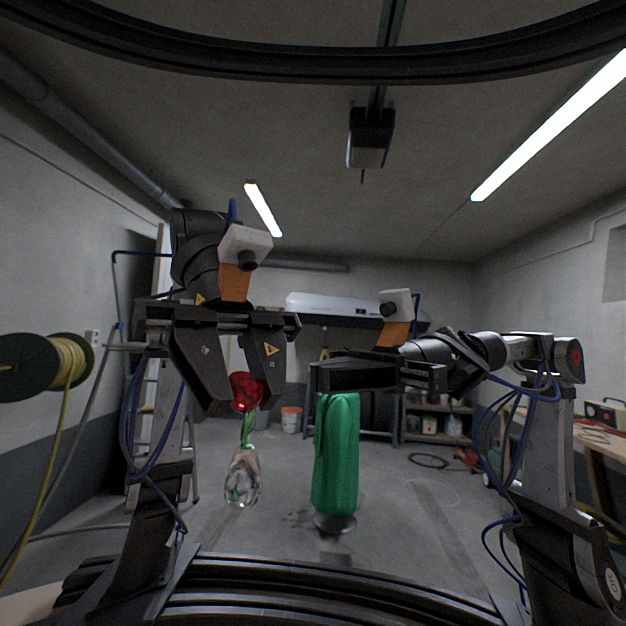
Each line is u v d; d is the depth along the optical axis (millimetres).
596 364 2427
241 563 629
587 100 1536
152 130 2027
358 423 2222
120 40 699
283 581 621
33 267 1881
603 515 2355
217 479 2774
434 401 4240
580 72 1516
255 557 644
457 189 2454
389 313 368
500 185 2363
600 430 1957
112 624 546
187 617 547
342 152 2066
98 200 2272
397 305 372
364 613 558
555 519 550
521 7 1267
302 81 710
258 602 560
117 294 1996
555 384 481
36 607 649
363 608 606
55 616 585
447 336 428
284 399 4539
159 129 2007
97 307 2311
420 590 613
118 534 2107
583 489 2559
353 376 338
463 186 2403
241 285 307
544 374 592
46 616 631
